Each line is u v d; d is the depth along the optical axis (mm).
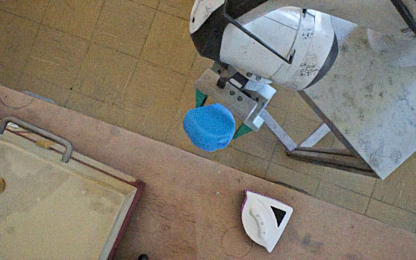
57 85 1658
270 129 1522
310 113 1654
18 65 1661
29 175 591
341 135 770
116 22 1668
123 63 1661
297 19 433
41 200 589
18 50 1663
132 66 1661
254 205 748
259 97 611
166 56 1663
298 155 1399
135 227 784
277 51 432
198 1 438
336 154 1025
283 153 1648
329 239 784
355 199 1641
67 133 791
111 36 1665
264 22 420
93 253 587
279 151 1648
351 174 1645
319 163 1176
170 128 1652
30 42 1664
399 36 282
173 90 1657
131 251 783
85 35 1666
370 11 265
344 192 1642
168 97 1656
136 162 789
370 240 784
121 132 791
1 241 587
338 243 783
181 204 786
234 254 782
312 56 438
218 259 782
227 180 788
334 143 1650
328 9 292
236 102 543
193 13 443
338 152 1001
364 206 1640
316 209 786
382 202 1641
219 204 786
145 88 1658
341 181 1644
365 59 767
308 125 1652
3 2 1670
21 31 1666
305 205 786
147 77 1659
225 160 1647
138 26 1667
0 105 793
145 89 1657
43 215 588
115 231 640
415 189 1643
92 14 1669
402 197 1642
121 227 694
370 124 762
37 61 1661
